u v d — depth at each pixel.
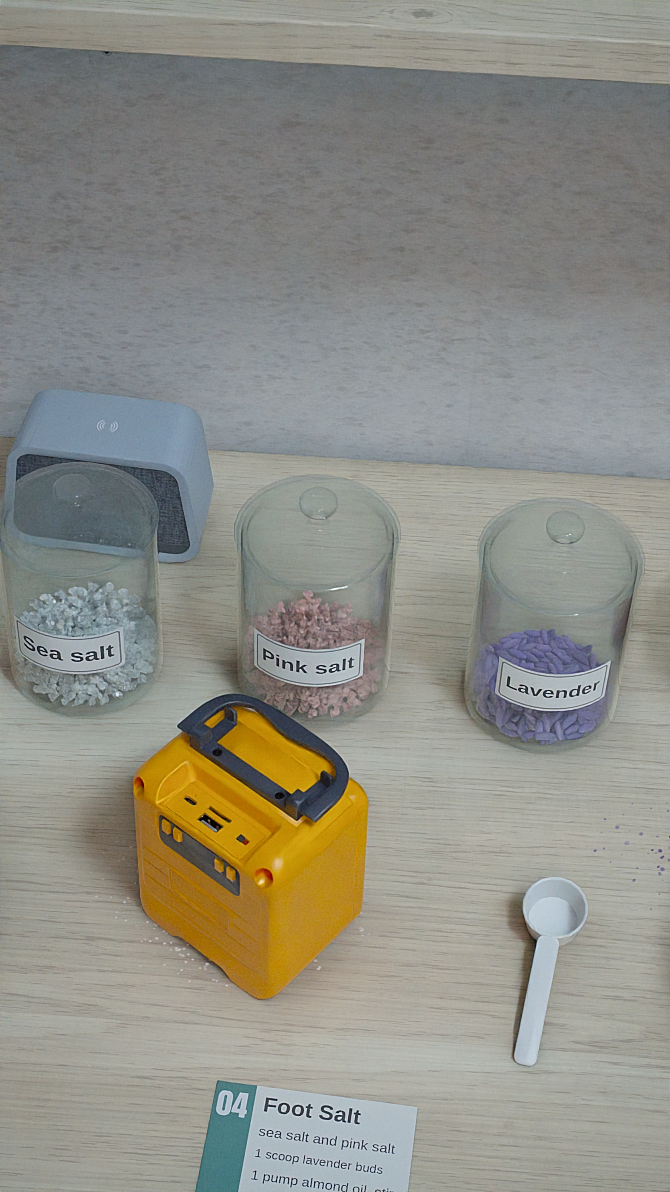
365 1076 1.064
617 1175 1.029
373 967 1.111
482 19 0.921
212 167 1.250
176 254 1.299
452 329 1.329
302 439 1.406
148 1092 1.054
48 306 1.336
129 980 1.101
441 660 1.270
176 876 1.077
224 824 1.038
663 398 1.359
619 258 1.280
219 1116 1.045
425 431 1.393
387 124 1.220
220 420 1.398
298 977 1.106
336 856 1.050
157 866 1.086
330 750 1.050
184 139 1.237
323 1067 1.067
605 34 0.915
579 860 1.166
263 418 1.394
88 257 1.305
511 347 1.336
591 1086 1.064
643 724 1.239
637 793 1.201
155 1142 1.035
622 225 1.262
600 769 1.213
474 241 1.278
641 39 0.913
